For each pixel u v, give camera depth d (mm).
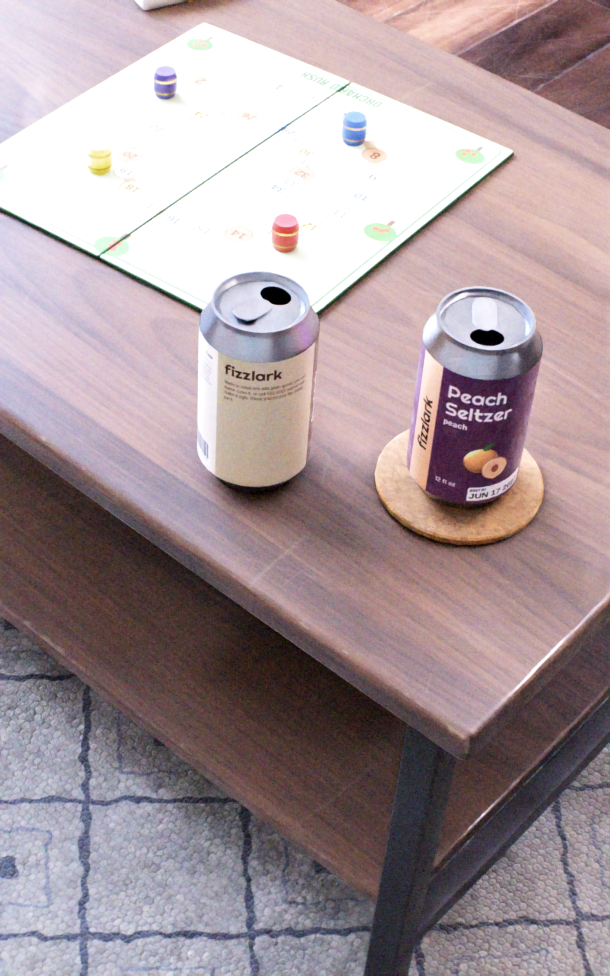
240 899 1255
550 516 964
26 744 1349
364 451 996
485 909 1257
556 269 1135
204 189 1176
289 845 1293
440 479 936
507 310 901
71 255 1120
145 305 1085
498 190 1200
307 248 1131
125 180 1180
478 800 1153
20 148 1205
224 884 1264
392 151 1223
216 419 928
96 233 1133
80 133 1222
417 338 1074
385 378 1044
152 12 1368
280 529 947
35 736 1356
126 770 1337
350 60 1323
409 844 980
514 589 922
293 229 1114
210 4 1382
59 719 1370
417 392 920
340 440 1002
